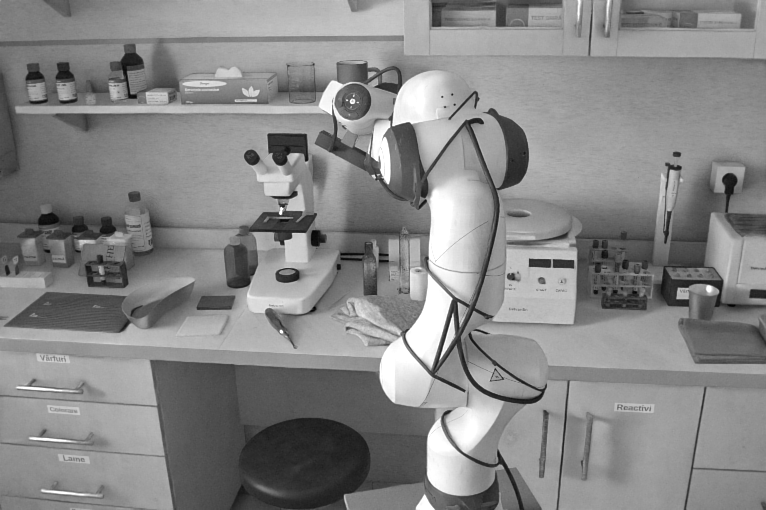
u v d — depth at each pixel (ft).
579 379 5.436
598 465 5.807
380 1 6.617
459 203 3.461
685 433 5.613
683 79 6.527
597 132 6.787
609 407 5.614
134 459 6.361
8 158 7.593
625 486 5.846
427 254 7.353
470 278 3.546
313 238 6.836
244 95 6.490
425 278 6.376
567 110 6.751
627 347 5.639
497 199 3.466
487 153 3.620
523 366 3.801
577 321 6.040
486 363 3.793
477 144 3.573
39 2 6.994
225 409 7.790
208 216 7.565
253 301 6.196
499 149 3.636
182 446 6.665
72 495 6.411
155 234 7.646
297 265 6.766
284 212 6.283
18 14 7.061
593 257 6.895
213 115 7.182
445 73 3.830
